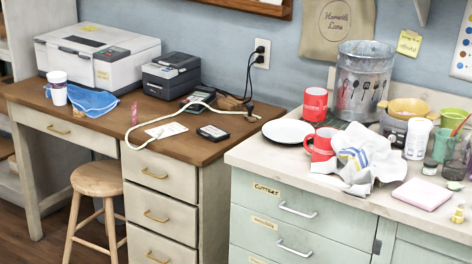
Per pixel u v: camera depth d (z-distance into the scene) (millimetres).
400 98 2309
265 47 2551
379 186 1842
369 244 1869
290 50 2501
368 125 2184
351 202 1808
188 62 2646
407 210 1736
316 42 2365
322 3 2288
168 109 2580
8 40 2797
